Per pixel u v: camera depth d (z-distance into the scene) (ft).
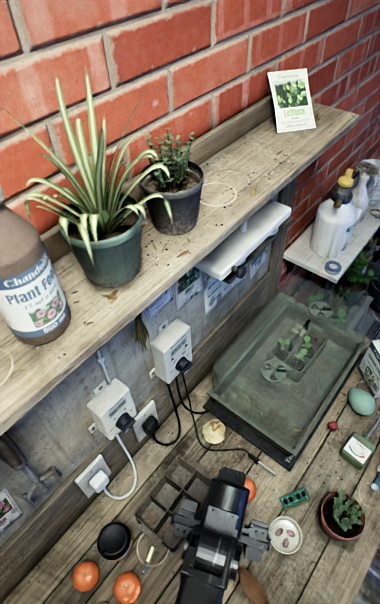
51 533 2.747
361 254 5.559
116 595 2.554
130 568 2.733
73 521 2.941
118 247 1.500
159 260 1.799
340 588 2.626
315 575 2.679
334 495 2.818
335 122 2.685
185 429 3.405
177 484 2.935
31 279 1.282
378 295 7.520
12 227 1.192
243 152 2.434
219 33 2.046
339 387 3.621
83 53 1.507
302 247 4.503
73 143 1.395
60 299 1.457
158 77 1.857
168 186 1.837
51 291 1.386
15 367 1.435
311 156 2.394
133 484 3.110
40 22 1.331
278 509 2.963
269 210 2.745
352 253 4.417
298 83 2.586
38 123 1.506
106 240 1.448
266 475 3.132
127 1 1.549
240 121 2.475
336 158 4.452
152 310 2.514
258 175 2.255
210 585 1.590
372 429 3.316
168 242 1.881
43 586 2.673
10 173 1.496
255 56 2.381
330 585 2.639
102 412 2.367
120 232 1.589
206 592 1.570
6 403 1.339
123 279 1.664
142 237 1.910
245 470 3.162
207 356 3.580
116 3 1.517
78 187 1.485
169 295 2.595
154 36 1.730
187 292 2.783
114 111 1.748
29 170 1.553
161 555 2.782
